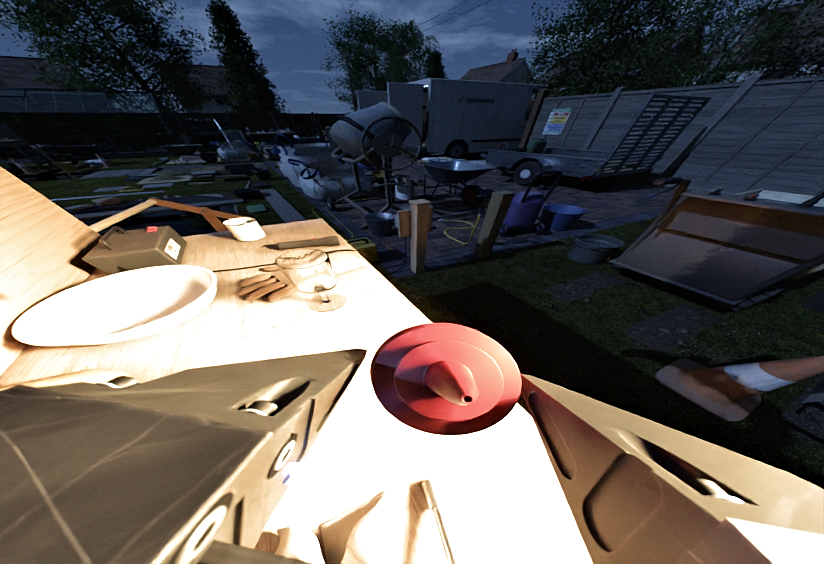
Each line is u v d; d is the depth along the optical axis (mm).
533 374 1104
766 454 835
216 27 10571
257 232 736
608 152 4309
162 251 567
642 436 54
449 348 78
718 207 1056
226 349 387
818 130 2926
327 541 208
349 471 250
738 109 3305
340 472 250
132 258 549
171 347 391
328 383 60
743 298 1222
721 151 3588
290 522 219
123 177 5260
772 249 991
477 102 6208
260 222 2828
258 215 3032
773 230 967
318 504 229
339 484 242
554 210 2646
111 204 3483
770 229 971
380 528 196
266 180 4899
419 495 234
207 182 4936
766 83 3044
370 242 1897
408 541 208
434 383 60
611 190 4039
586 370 1118
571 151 4788
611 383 1058
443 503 218
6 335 377
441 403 70
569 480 57
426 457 261
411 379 74
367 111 2071
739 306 1352
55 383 287
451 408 69
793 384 1055
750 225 1008
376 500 230
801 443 862
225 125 11379
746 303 1335
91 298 480
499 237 2422
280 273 546
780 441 868
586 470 53
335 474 248
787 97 2985
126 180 4953
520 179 4327
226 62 11530
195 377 53
